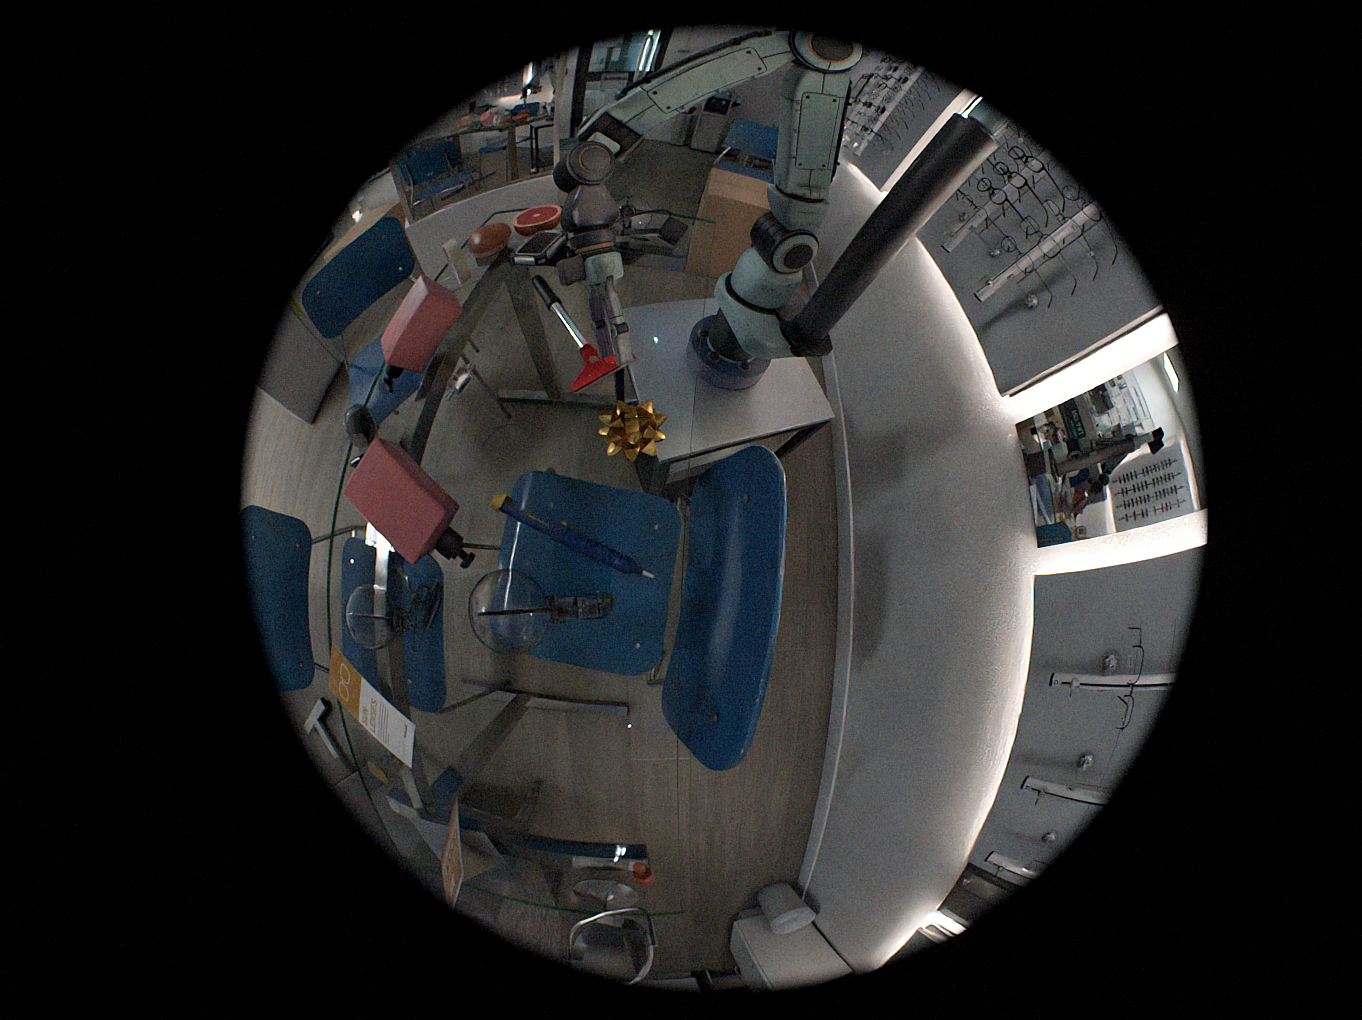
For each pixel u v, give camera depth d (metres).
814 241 0.293
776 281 0.351
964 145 0.074
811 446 1.365
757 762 1.000
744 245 1.226
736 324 0.407
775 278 0.351
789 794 0.993
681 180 1.709
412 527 0.214
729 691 0.318
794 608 1.183
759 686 0.284
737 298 0.397
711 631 0.392
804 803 0.996
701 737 0.318
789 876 0.852
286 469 0.474
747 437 0.563
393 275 0.381
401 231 0.288
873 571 1.074
